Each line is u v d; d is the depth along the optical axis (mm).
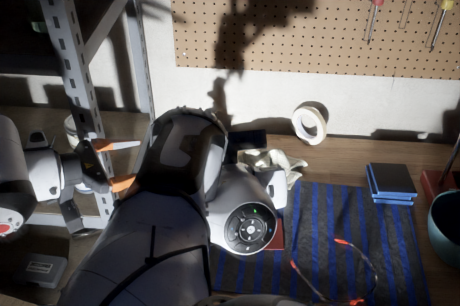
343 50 1169
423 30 1118
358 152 1316
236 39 1168
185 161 440
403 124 1343
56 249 1482
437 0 1066
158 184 397
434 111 1305
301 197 1172
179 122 545
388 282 986
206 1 1105
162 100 1342
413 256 1039
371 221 1116
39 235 1524
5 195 564
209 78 1280
